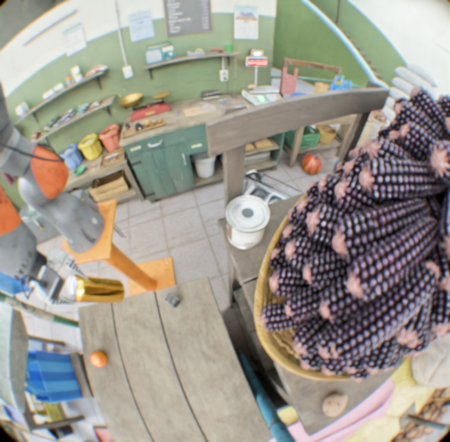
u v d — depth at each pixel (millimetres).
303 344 174
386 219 137
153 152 1520
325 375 192
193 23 1100
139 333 522
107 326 523
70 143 1540
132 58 1194
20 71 578
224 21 1157
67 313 1270
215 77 1659
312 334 181
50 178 425
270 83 1927
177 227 1863
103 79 1225
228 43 1372
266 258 313
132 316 555
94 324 520
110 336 502
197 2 917
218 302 1440
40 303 1265
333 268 175
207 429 325
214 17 1099
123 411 331
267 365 641
